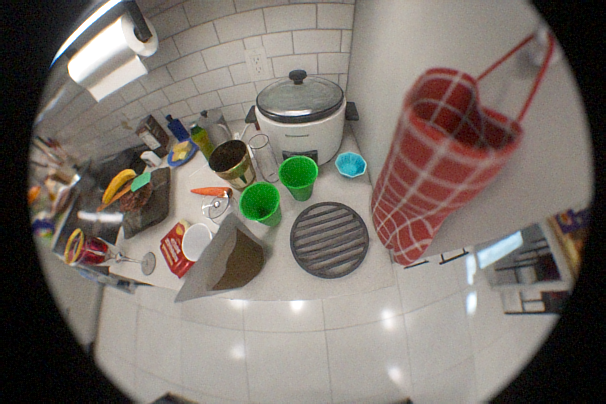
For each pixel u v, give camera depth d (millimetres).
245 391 578
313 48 410
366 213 384
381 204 229
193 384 548
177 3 220
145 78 360
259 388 601
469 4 68
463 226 137
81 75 137
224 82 465
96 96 195
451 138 140
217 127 461
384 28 219
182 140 546
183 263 298
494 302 741
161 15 228
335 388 606
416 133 84
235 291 291
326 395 578
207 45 346
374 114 356
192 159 509
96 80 168
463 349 609
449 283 927
